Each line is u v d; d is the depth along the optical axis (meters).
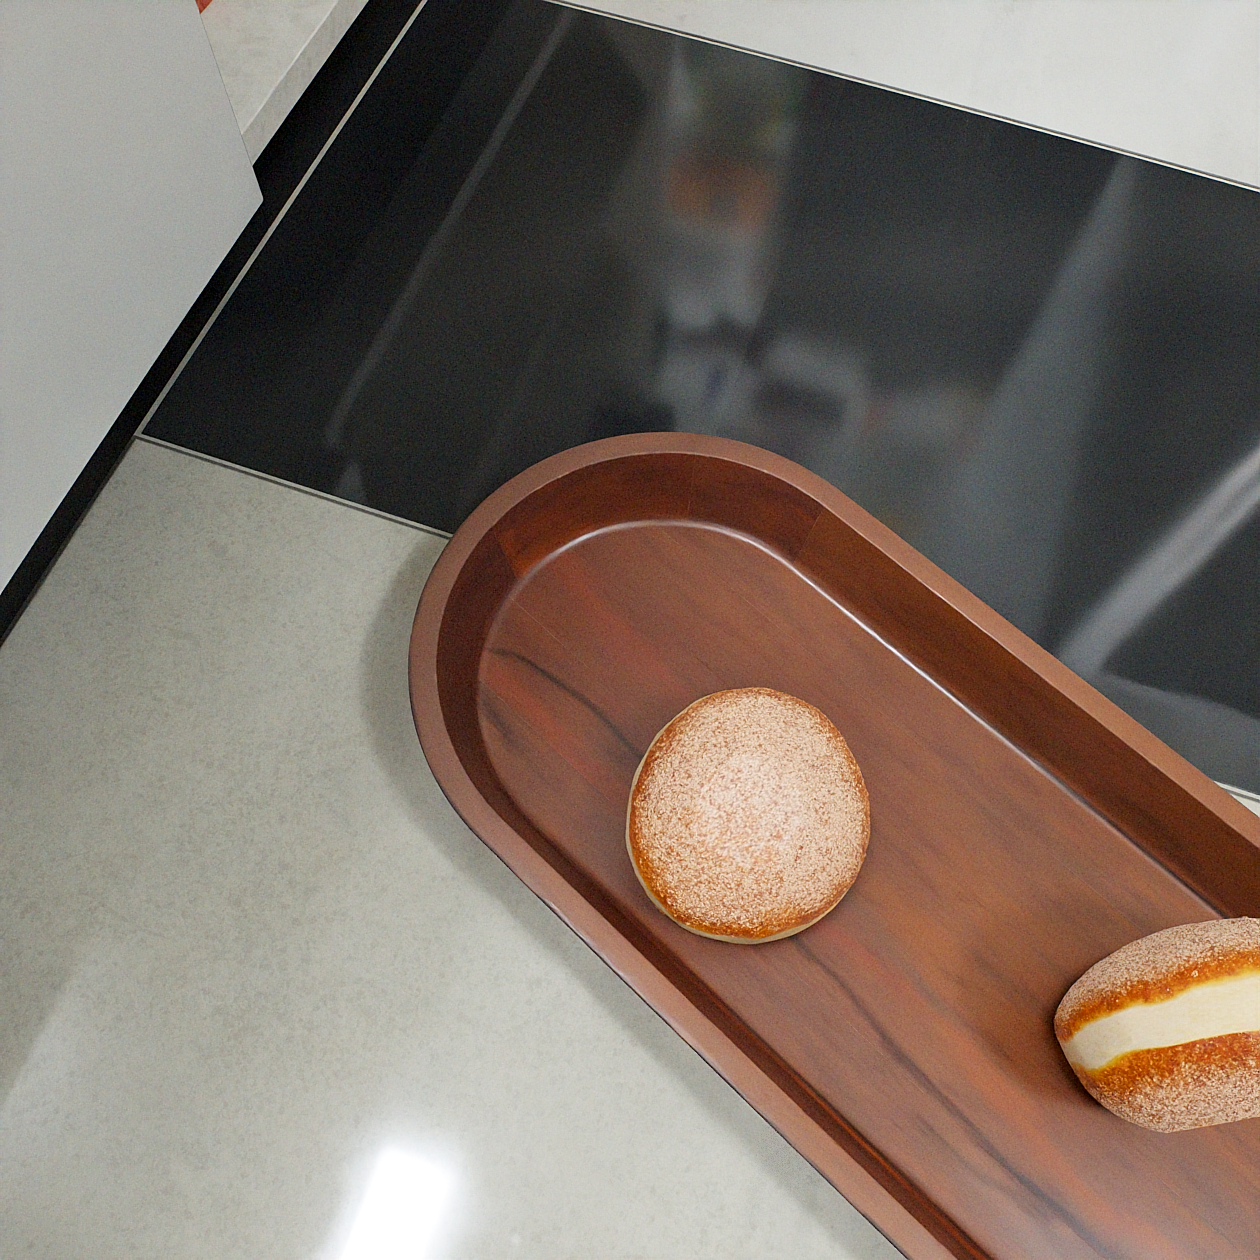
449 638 0.434
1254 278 0.607
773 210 0.617
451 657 0.435
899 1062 0.398
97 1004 0.428
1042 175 0.635
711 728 0.389
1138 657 0.506
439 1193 0.404
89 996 0.429
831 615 0.473
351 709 0.483
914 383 0.568
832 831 0.376
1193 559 0.529
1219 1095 0.329
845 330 0.582
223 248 0.460
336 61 0.610
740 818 0.375
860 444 0.551
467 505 0.529
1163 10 0.704
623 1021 0.432
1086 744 0.428
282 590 0.507
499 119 0.640
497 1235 0.399
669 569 0.481
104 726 0.477
